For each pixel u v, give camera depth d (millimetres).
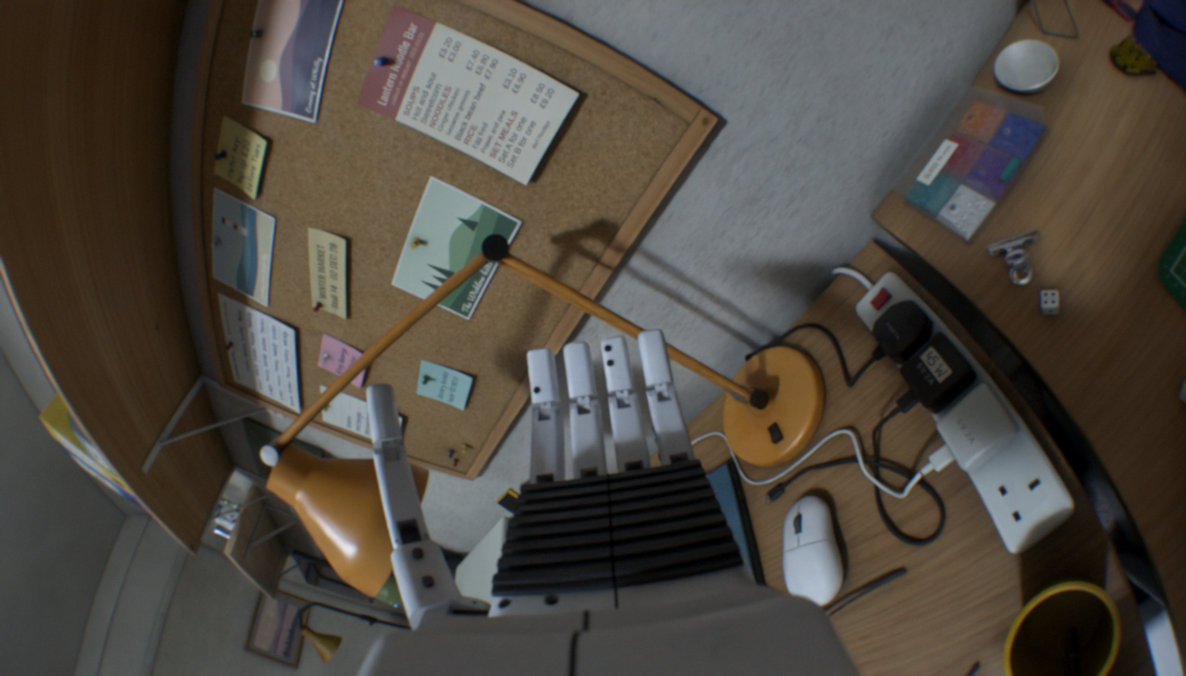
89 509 766
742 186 387
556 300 458
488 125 322
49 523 466
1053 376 177
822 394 388
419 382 536
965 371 212
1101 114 130
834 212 405
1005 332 226
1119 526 267
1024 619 114
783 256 445
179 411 460
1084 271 161
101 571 770
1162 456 73
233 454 708
